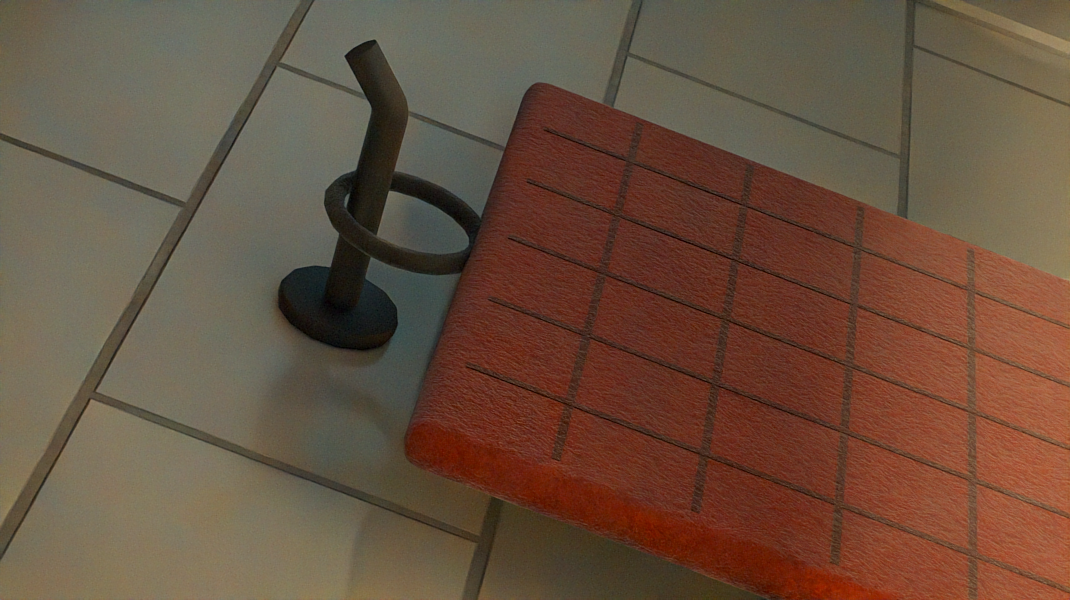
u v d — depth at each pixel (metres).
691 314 0.519
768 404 0.500
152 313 0.513
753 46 0.715
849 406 0.509
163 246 0.534
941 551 0.477
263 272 0.539
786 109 0.688
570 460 0.462
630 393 0.487
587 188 0.548
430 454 0.457
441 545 0.482
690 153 0.578
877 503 0.484
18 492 0.454
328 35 0.637
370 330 0.526
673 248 0.539
